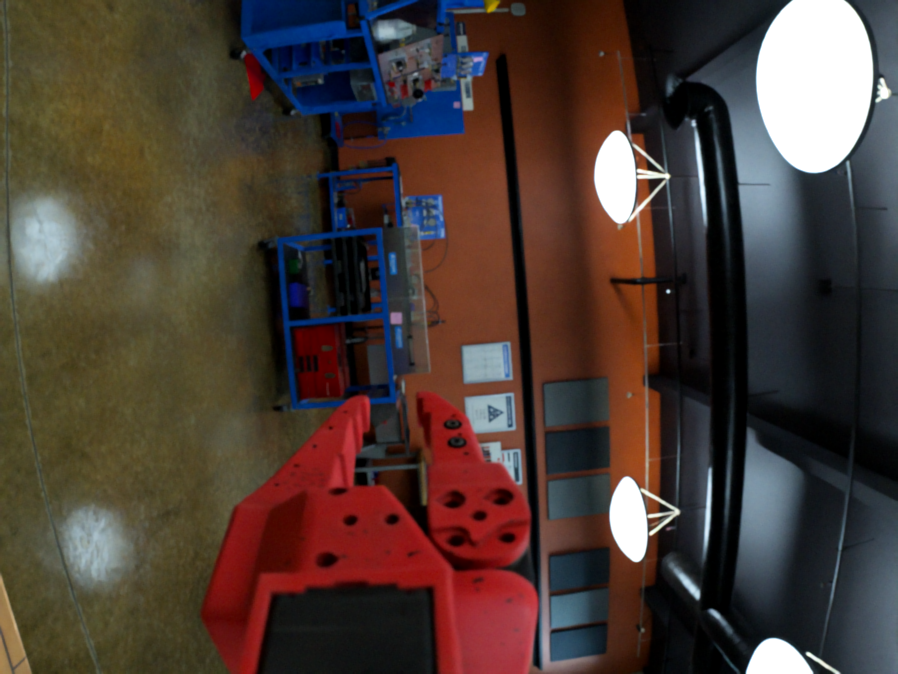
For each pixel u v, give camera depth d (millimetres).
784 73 2202
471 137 7226
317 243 5977
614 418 7698
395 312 3911
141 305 2089
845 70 1908
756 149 4592
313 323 3880
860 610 3365
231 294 3200
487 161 7267
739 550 5423
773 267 4607
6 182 1240
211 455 2685
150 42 2091
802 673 2490
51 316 1470
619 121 7258
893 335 3101
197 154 2721
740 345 4447
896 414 3096
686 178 6182
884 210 3054
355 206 7275
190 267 2614
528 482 7740
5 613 257
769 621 4686
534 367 7582
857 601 3409
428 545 100
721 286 4438
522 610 94
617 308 7534
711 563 4745
